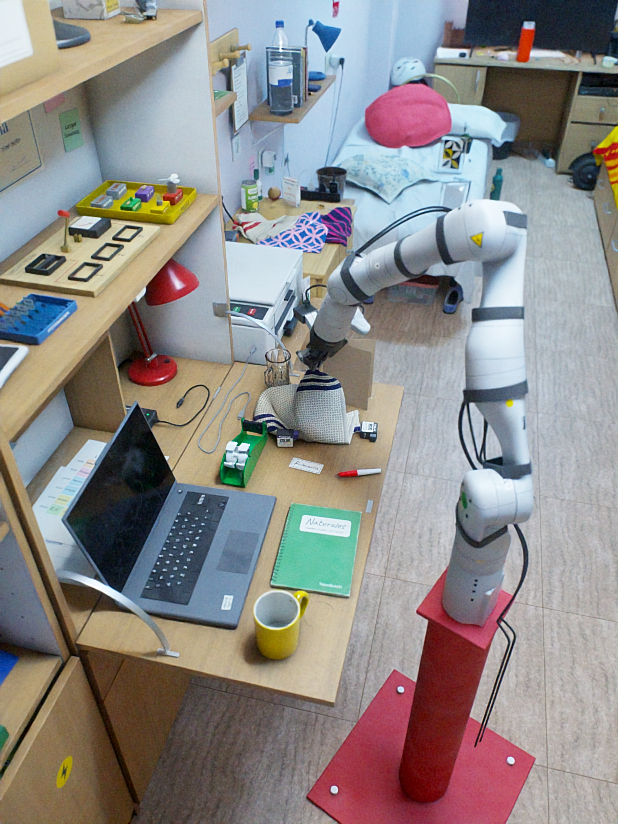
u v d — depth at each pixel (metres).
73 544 1.389
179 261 1.720
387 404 1.753
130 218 1.463
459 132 4.343
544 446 2.758
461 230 1.031
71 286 1.216
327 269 2.311
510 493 1.070
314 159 3.912
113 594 1.126
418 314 3.547
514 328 1.049
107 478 1.257
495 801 1.707
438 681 1.370
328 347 1.456
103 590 1.122
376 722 1.860
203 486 1.498
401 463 2.674
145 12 1.331
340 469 1.566
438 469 2.650
